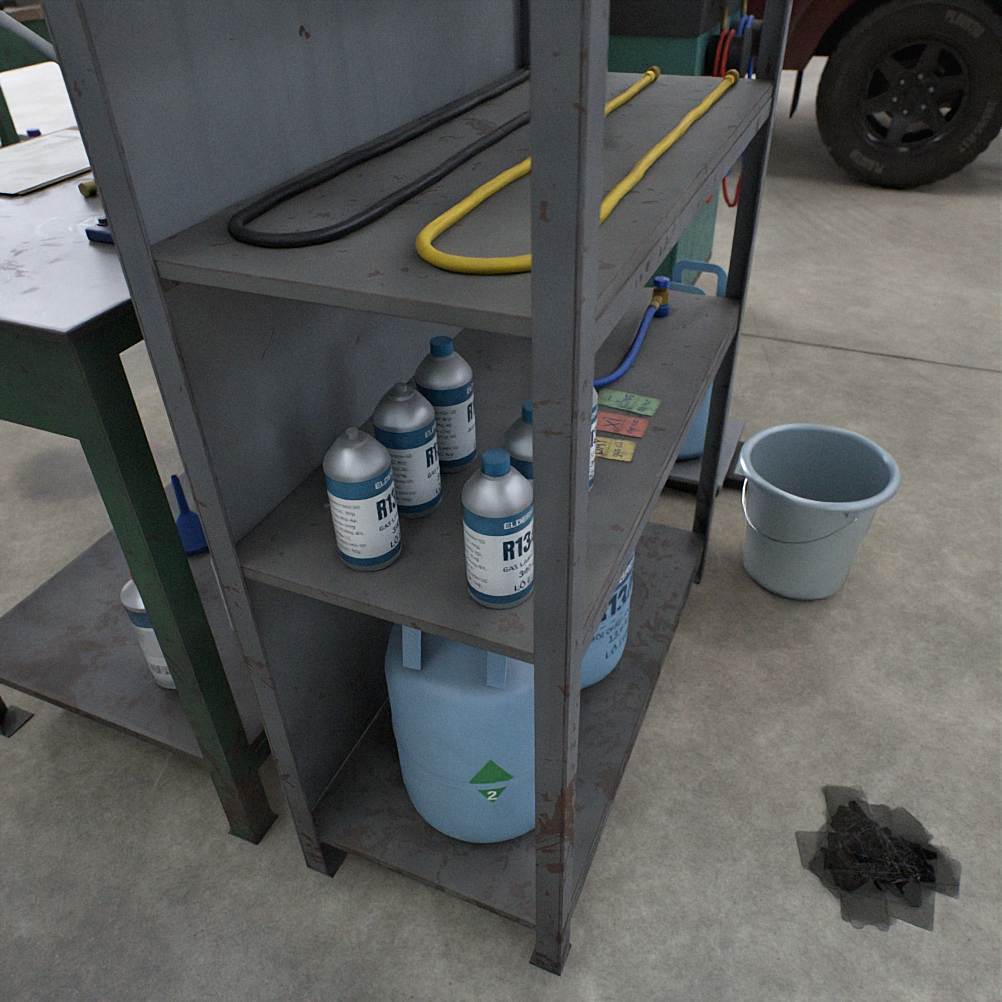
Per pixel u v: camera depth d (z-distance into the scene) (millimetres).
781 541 1552
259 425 900
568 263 528
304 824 1159
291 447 963
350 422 1072
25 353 815
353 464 788
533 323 563
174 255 685
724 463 1962
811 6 3464
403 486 902
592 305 565
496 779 1032
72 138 1306
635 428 1068
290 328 913
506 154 905
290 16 806
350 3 886
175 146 710
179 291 751
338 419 1044
